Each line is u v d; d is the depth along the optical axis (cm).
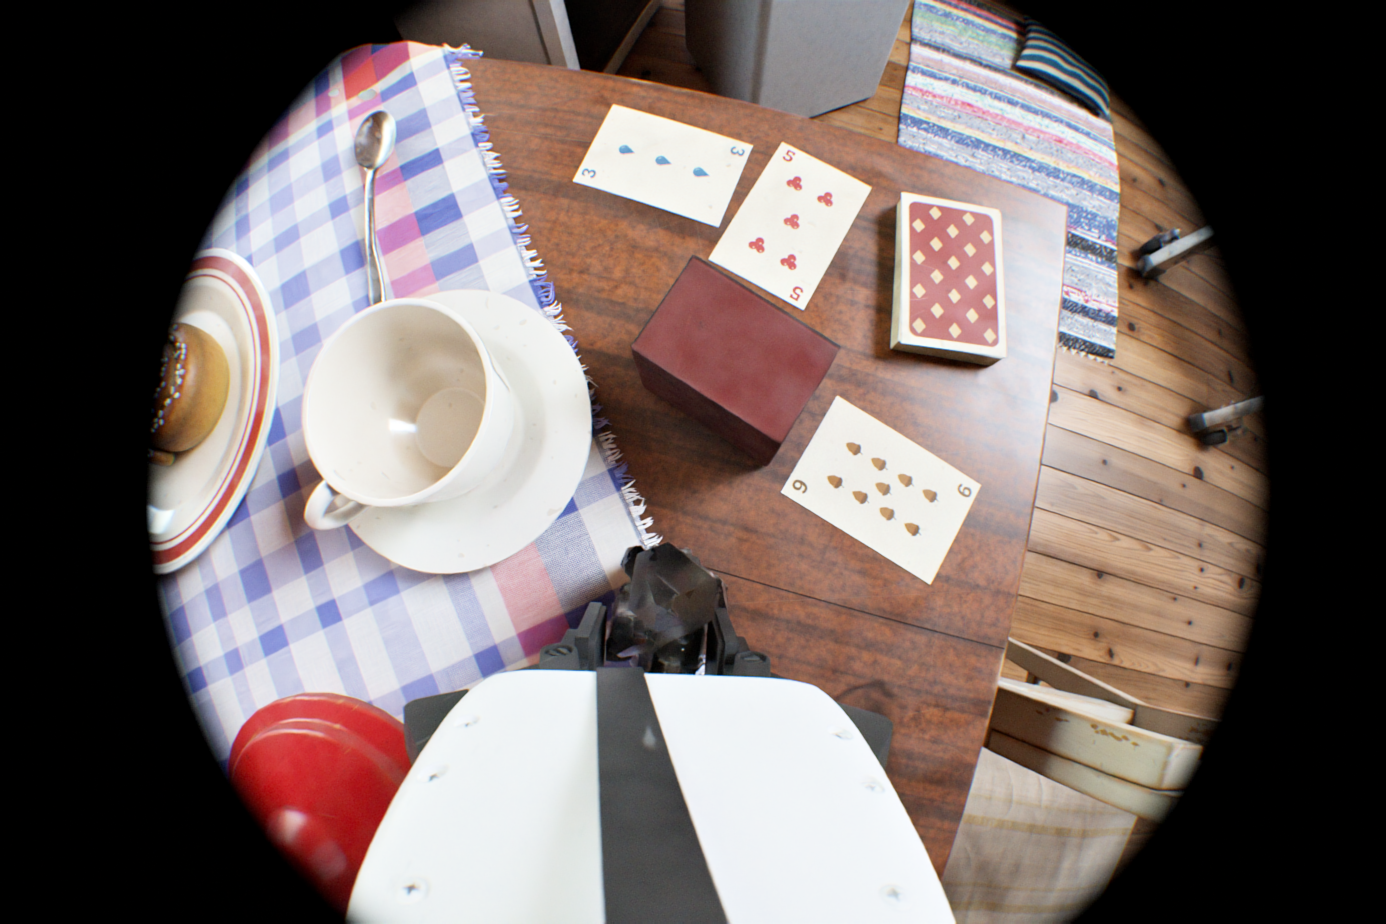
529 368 23.6
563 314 25.4
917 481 24.7
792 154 26.8
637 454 24.7
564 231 26.0
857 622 23.9
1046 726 27.3
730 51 92.3
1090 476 100.7
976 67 112.5
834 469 24.7
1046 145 110.0
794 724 10.8
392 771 20.9
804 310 25.7
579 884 5.9
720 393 19.8
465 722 10.0
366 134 26.1
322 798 19.5
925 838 22.7
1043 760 26.5
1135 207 109.3
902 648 23.8
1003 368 25.5
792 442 24.9
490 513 22.8
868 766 9.6
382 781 20.3
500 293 25.5
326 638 23.2
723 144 26.8
